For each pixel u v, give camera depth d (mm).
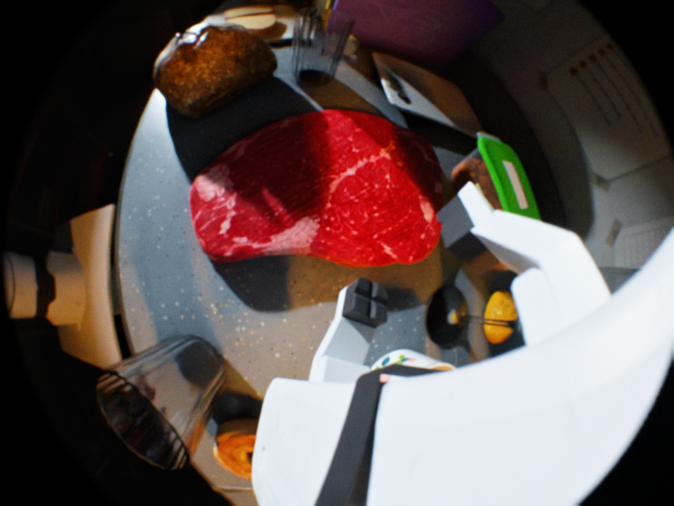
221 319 137
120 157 721
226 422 108
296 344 152
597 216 130
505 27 119
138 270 116
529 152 222
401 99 212
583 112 90
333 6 156
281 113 179
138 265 117
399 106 207
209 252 129
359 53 239
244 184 141
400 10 147
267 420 69
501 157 171
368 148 179
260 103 174
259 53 126
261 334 145
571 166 159
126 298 106
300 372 149
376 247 166
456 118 245
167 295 124
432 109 228
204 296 136
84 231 155
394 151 188
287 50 199
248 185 142
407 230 178
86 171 430
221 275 143
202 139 150
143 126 125
